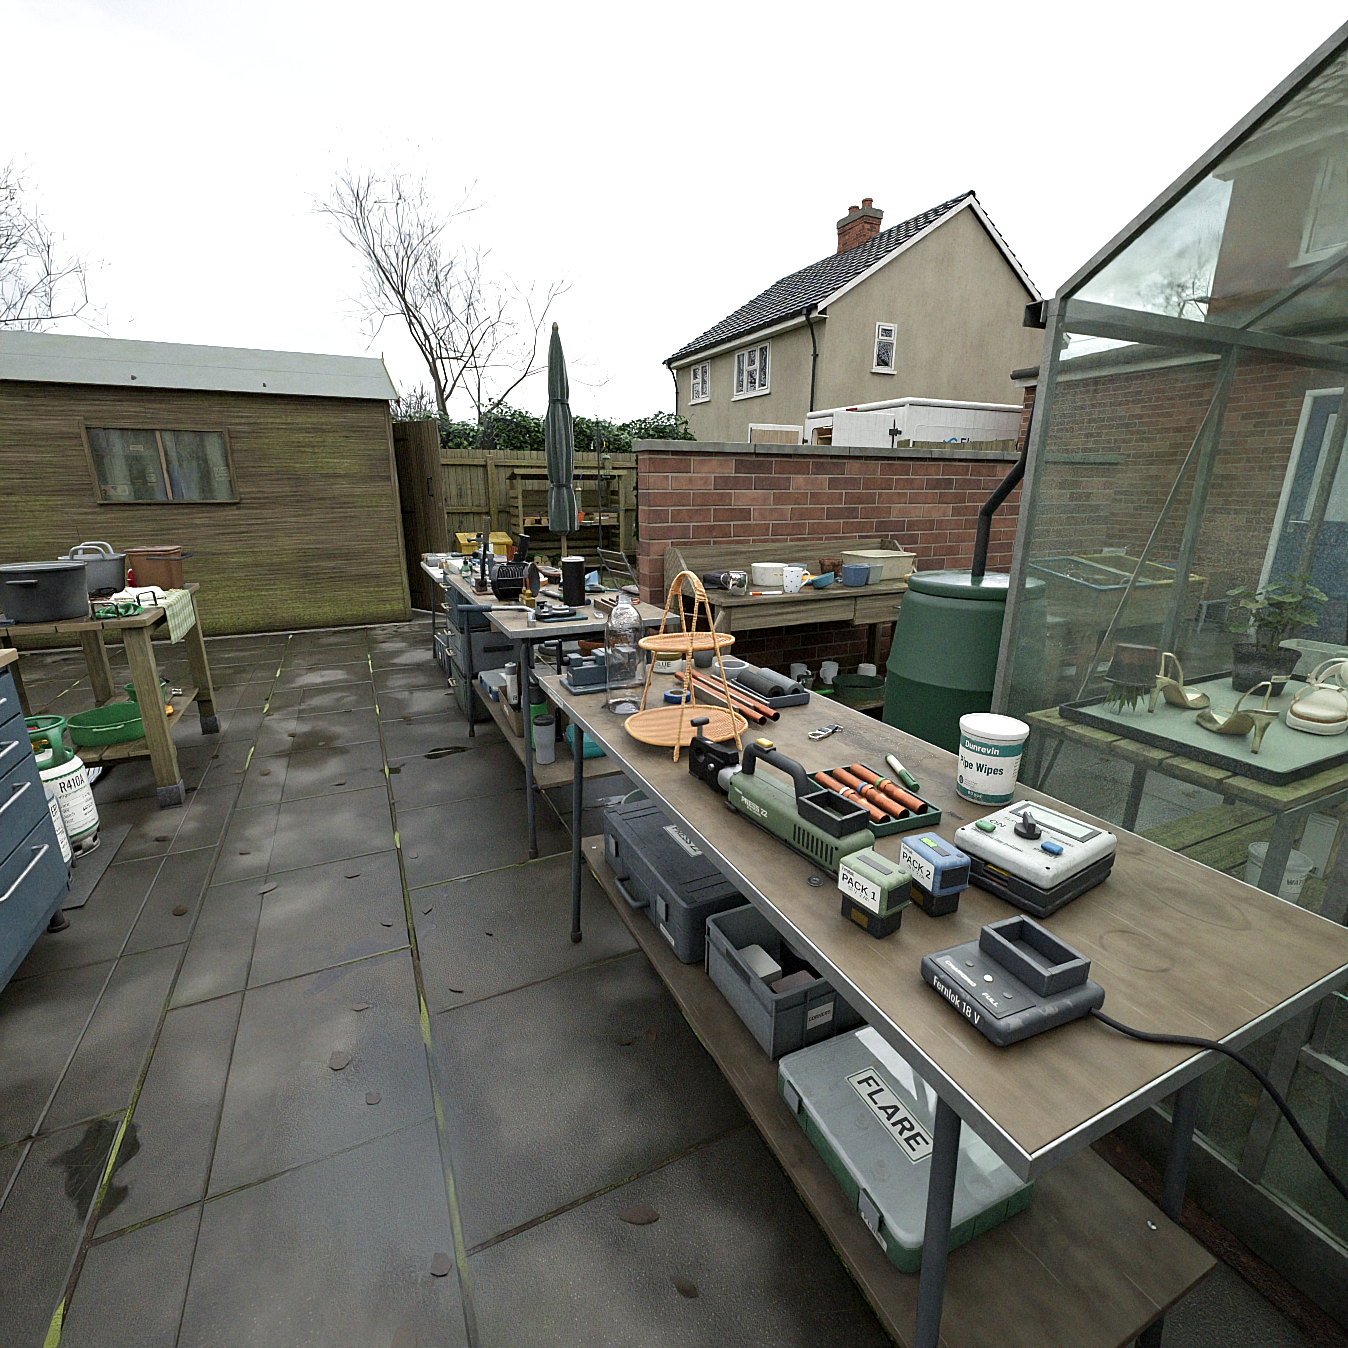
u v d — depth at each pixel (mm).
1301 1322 1083
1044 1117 555
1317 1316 1093
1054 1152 534
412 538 6901
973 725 1092
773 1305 1104
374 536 6217
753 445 3179
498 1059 1574
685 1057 1582
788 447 3264
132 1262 1161
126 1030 1655
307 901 2168
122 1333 1064
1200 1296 1119
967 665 1690
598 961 1903
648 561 3127
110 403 5190
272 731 3654
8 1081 1512
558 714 2680
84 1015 1701
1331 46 921
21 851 1792
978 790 1093
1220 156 1054
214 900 2171
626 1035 1644
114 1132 1394
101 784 3003
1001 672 1516
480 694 3322
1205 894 859
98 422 5180
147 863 2382
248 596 5908
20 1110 1442
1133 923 802
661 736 1330
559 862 2397
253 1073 1534
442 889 2235
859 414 7578
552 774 2406
